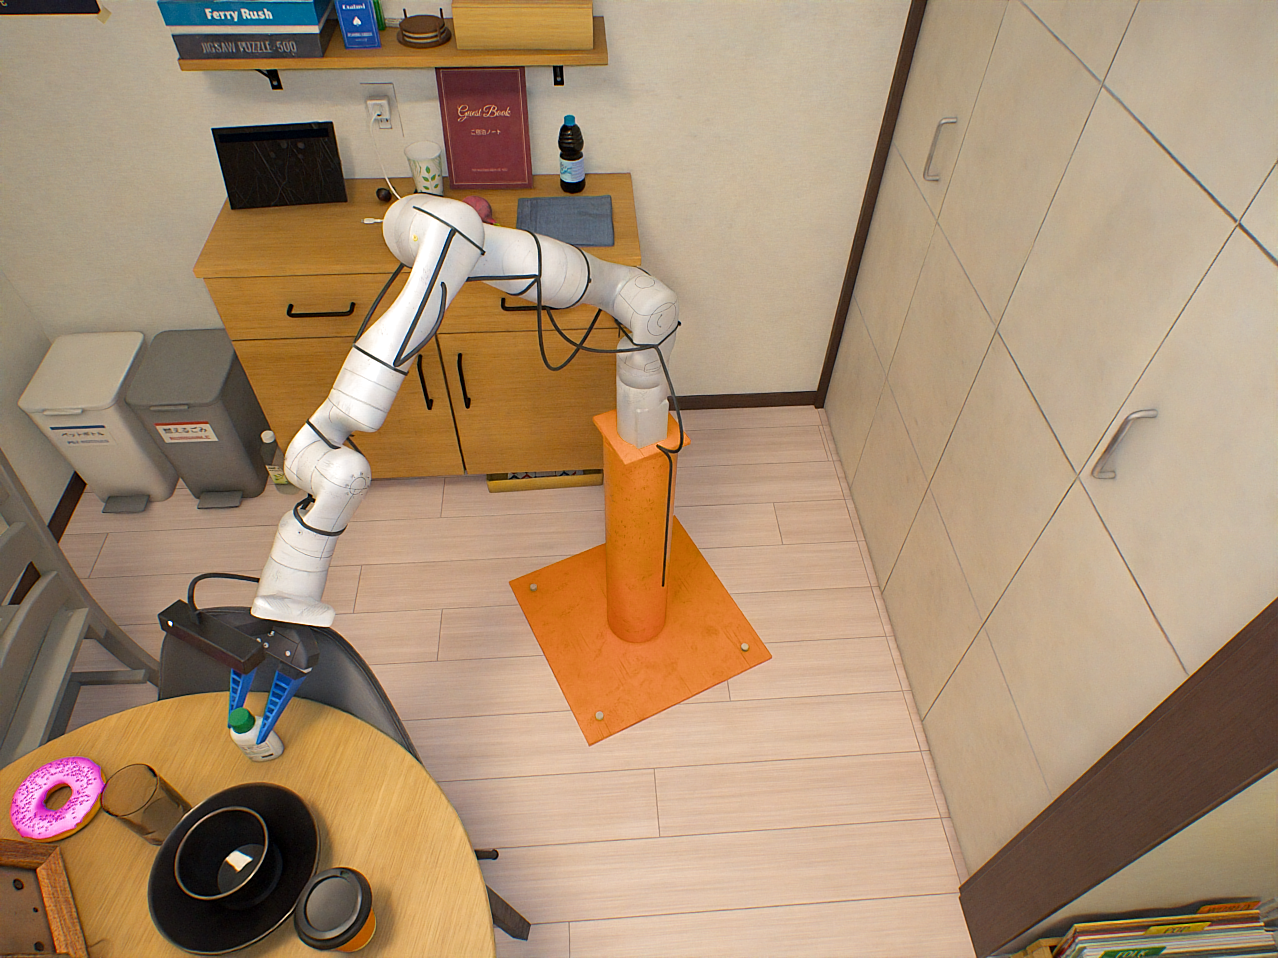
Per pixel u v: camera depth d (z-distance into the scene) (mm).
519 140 1836
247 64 1547
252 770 1092
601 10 1699
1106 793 1163
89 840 1031
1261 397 902
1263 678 879
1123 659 1159
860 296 2192
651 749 1864
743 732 1894
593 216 1821
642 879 1685
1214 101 951
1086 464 1226
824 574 2183
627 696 1933
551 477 2317
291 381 1924
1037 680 1390
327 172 1758
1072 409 1255
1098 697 1221
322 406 982
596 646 2018
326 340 1842
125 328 2206
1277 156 868
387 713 1134
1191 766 992
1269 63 873
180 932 921
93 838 1033
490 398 2009
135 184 1908
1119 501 1153
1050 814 1322
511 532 2256
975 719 1626
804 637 2058
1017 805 1475
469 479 2378
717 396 2540
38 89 1736
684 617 2076
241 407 2180
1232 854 1163
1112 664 1185
